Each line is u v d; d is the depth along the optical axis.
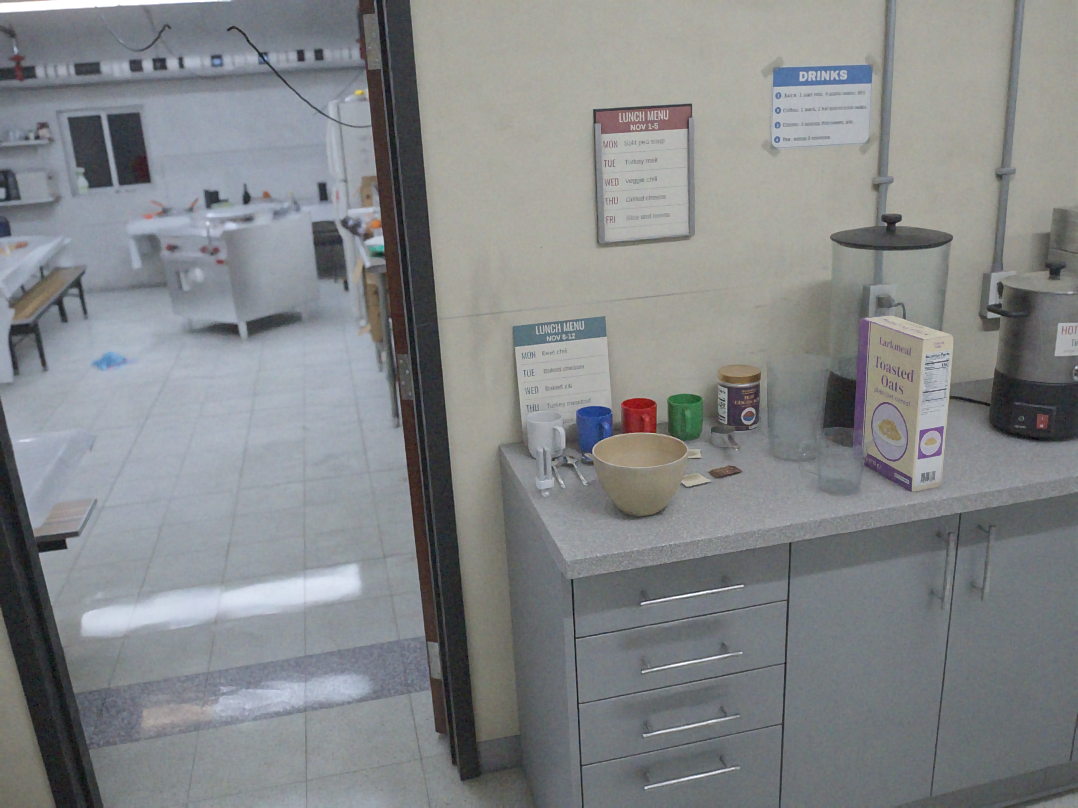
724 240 2.166
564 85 1.981
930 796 2.155
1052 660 2.026
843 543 1.802
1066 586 1.971
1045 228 2.354
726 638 1.805
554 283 2.104
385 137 2.094
